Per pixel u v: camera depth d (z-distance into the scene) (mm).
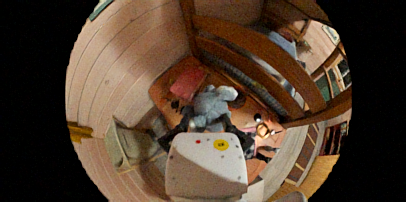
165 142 112
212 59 719
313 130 643
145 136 646
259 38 248
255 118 441
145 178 410
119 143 272
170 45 518
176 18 377
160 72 618
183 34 525
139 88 527
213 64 803
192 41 564
